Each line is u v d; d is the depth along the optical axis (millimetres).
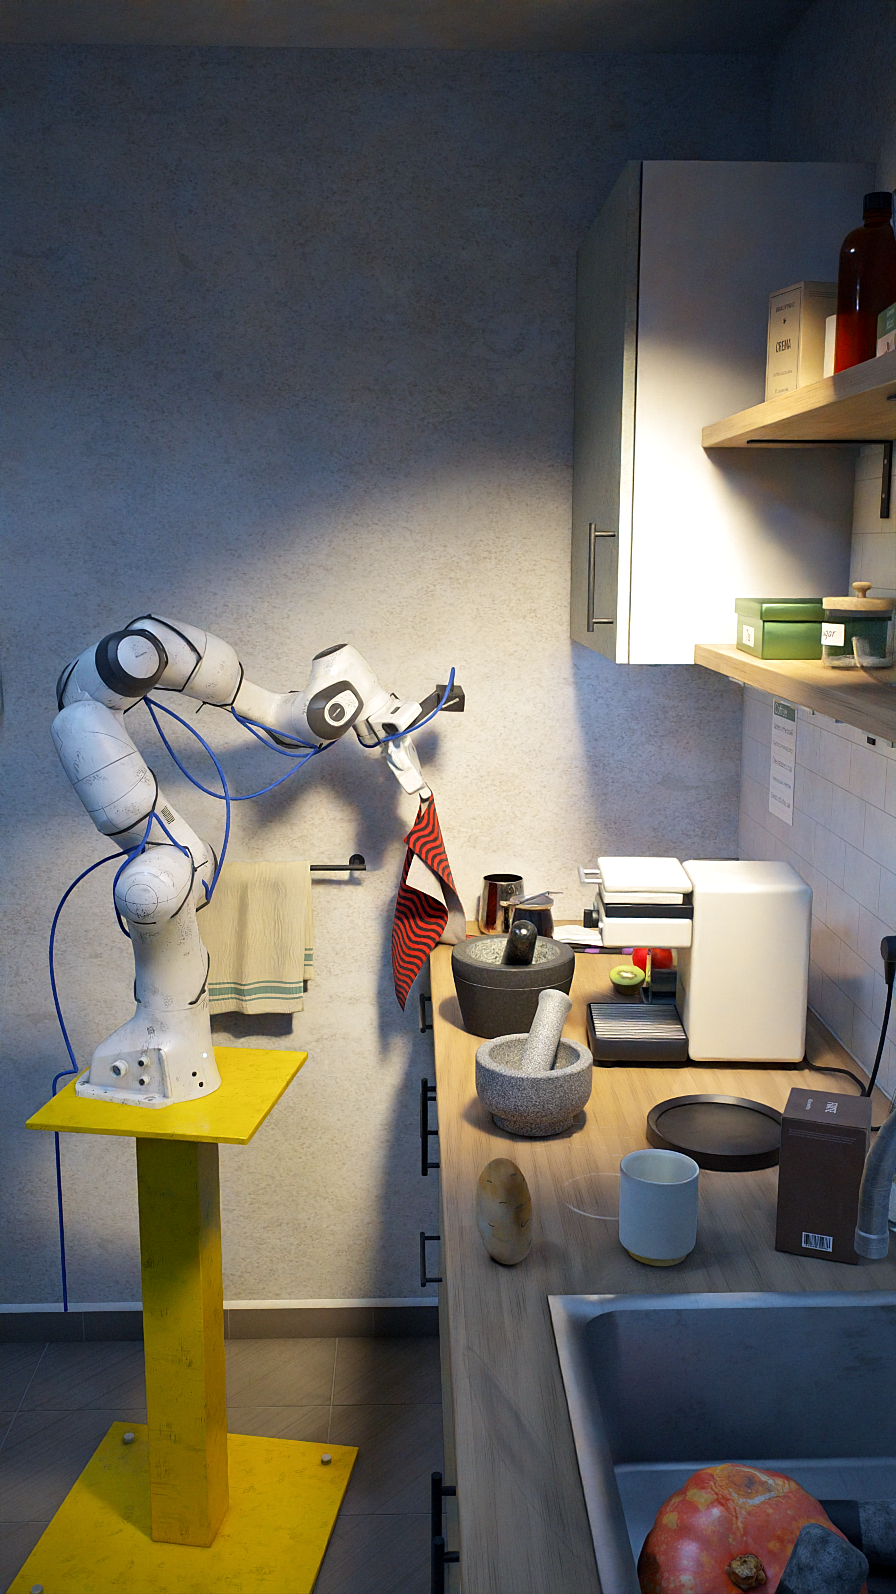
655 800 2643
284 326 2463
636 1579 962
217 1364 2211
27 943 2652
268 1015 2694
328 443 2502
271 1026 2699
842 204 1887
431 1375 2687
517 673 2590
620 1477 1305
